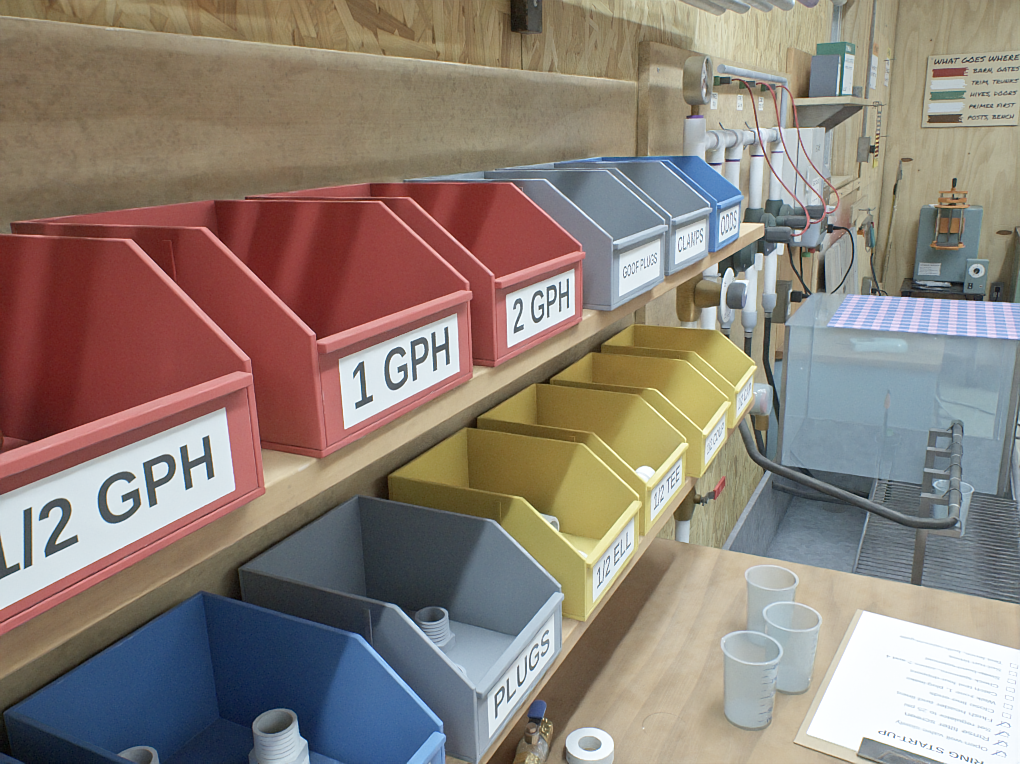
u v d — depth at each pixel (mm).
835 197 3468
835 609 1218
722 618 1204
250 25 611
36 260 369
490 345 521
